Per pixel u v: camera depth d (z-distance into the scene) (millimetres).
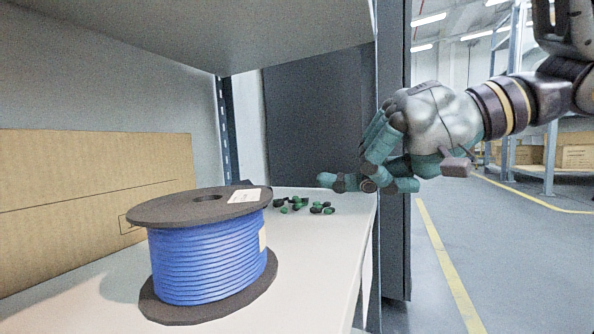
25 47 330
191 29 377
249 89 837
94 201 247
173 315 153
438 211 1732
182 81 568
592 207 1646
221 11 332
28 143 205
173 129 543
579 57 240
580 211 1582
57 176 221
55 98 357
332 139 777
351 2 330
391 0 647
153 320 154
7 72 315
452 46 5308
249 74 838
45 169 214
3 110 311
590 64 237
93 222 246
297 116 822
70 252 230
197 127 611
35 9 311
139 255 254
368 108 488
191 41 418
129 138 278
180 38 404
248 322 148
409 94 306
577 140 2295
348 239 262
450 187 2483
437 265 1020
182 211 162
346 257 222
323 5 332
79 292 194
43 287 206
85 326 156
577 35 225
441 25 5231
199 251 156
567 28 231
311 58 770
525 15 2389
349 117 741
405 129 297
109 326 154
